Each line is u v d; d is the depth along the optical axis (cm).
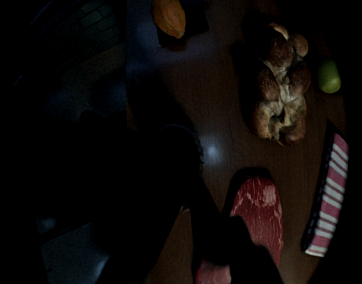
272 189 23.9
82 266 117.5
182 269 27.8
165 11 24.9
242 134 27.1
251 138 26.7
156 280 28.6
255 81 22.0
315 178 23.2
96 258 114.3
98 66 123.4
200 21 29.7
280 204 23.6
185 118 29.3
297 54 21.1
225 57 28.4
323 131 23.2
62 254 123.8
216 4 29.3
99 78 122.1
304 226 23.1
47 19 73.1
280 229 23.0
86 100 123.7
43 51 93.8
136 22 33.0
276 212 23.4
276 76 21.8
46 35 81.1
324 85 20.4
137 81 31.8
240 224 6.9
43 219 132.0
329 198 21.0
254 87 22.5
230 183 27.1
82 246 118.0
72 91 128.6
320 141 23.3
